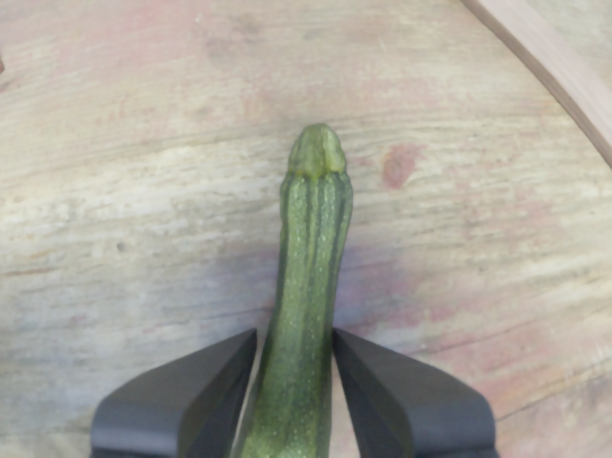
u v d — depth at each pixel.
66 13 0.197
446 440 0.062
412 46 0.204
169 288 0.152
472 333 0.156
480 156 0.184
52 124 0.172
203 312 0.151
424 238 0.168
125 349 0.143
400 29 0.208
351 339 0.119
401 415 0.068
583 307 0.164
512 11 0.209
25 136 0.168
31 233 0.154
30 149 0.166
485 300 0.161
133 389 0.070
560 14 0.233
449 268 0.165
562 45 0.204
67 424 0.131
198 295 0.152
